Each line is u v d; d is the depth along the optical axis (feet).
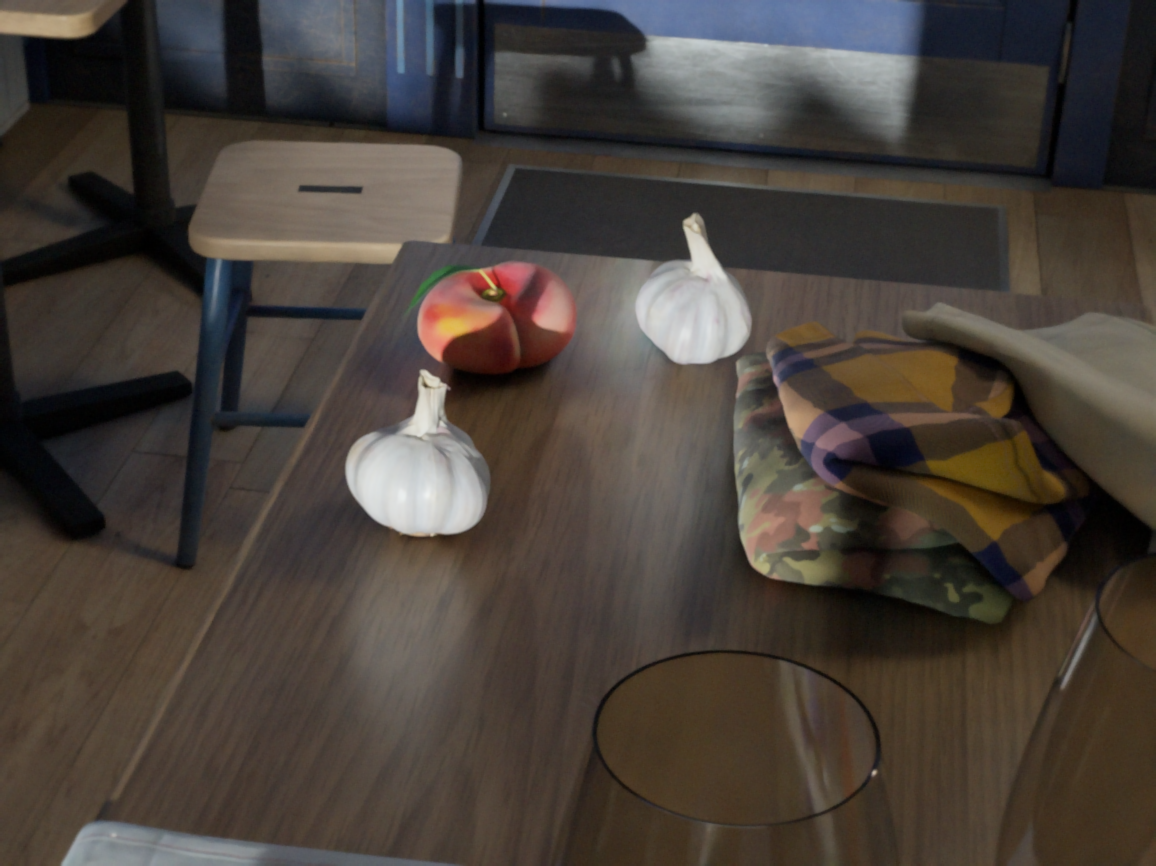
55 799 7.797
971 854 2.439
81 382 10.513
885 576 2.850
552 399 3.337
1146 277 11.881
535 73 13.160
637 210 12.455
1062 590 2.912
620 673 2.721
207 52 13.396
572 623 2.814
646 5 12.852
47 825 7.672
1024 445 2.815
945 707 2.678
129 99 11.428
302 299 11.365
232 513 9.515
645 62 13.021
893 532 2.838
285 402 10.394
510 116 13.322
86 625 8.744
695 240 3.351
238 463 9.889
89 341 10.888
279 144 9.344
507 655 2.748
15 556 9.166
